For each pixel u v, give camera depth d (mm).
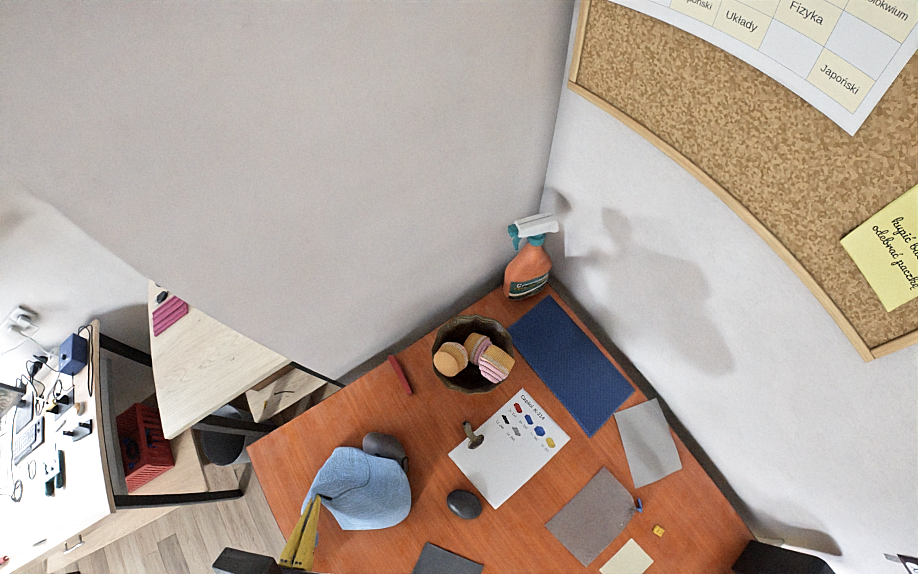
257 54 196
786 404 318
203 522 1038
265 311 414
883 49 91
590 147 460
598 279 634
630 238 490
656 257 457
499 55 334
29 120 100
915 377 139
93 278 734
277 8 179
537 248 592
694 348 466
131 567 840
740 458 448
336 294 489
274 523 1069
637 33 274
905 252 129
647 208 425
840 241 183
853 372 210
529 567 470
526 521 518
